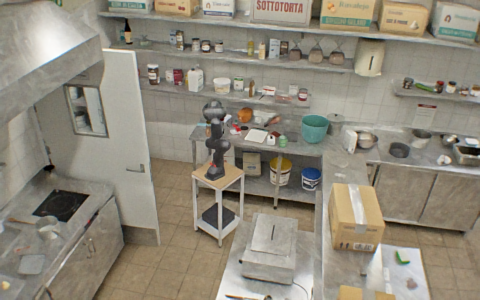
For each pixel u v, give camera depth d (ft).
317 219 7.729
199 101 14.998
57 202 9.896
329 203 6.191
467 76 12.534
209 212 12.852
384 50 12.038
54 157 11.028
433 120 13.631
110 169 10.950
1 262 7.989
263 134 13.430
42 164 10.798
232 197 14.821
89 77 9.375
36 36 6.945
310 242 9.037
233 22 11.668
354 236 5.367
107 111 9.853
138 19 13.625
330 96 13.856
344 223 5.254
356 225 5.245
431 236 13.390
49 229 9.031
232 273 8.170
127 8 12.250
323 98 13.949
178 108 15.363
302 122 12.747
